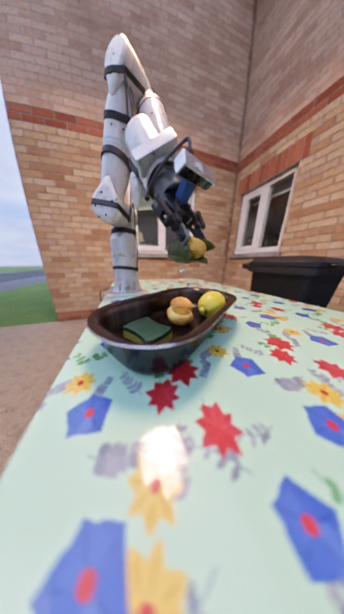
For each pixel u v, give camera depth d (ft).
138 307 1.063
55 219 5.253
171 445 0.366
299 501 0.267
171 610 0.167
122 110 1.289
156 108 1.256
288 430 0.398
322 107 3.701
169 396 0.508
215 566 0.203
